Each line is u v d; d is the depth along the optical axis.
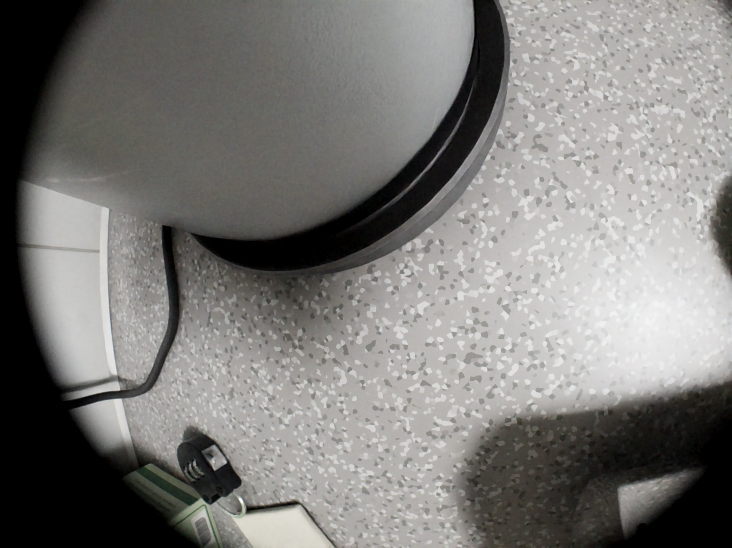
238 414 0.126
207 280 0.140
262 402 0.123
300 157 0.058
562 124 0.111
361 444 0.110
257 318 0.130
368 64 0.051
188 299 0.142
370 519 0.103
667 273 0.093
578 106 0.110
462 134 0.101
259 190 0.060
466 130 0.100
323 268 0.101
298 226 0.086
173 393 0.138
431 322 0.112
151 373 0.138
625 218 0.100
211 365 0.133
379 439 0.109
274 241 0.101
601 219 0.102
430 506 0.099
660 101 0.101
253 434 0.122
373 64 0.052
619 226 0.100
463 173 0.095
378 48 0.050
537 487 0.091
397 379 0.111
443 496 0.099
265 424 0.122
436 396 0.107
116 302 0.162
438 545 0.094
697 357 0.084
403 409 0.109
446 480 0.100
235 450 0.124
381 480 0.106
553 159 0.110
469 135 0.098
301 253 0.108
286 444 0.118
